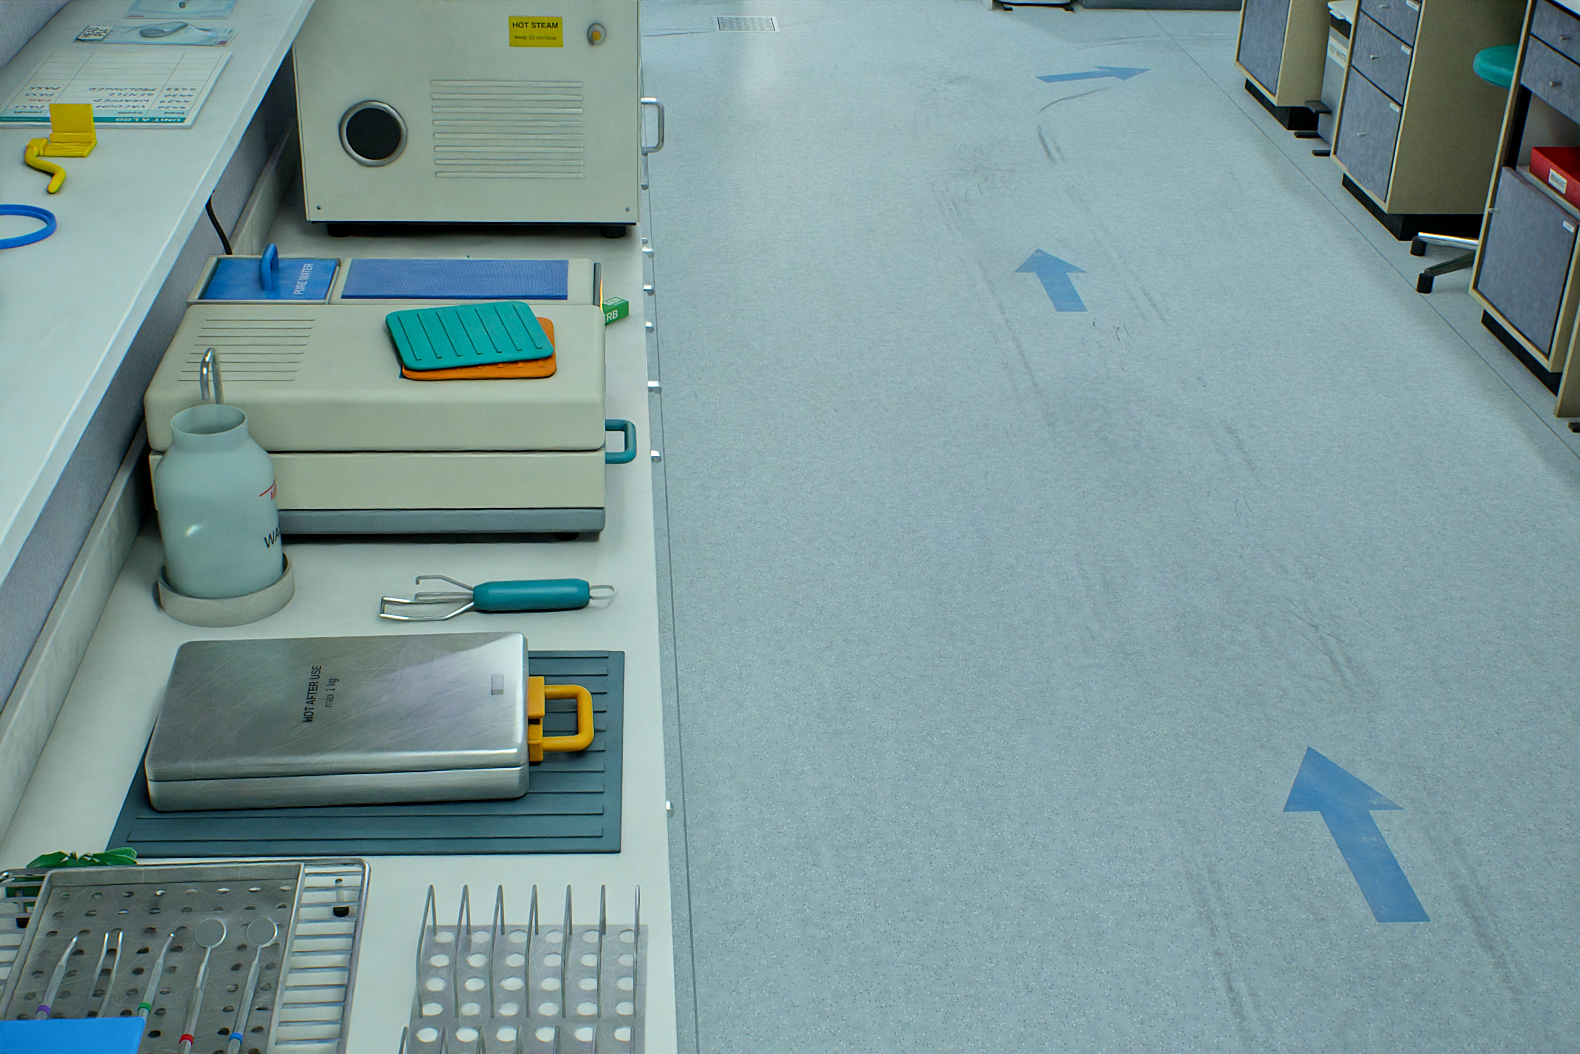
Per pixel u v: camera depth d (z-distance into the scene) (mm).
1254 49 6725
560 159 2739
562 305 2148
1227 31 7700
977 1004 2778
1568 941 2941
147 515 2061
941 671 3543
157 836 1577
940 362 4767
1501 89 5447
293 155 3031
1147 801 3216
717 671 3519
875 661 3565
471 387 1951
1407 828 3174
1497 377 4793
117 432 2010
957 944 2889
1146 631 3688
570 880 1556
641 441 2253
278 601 1896
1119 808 3196
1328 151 6322
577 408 1955
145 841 1573
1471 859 3108
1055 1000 2790
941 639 3640
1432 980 2854
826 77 6947
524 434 1963
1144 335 4957
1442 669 3603
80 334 1153
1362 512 4142
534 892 1457
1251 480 4258
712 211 5672
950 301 5118
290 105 3108
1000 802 3200
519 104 2699
